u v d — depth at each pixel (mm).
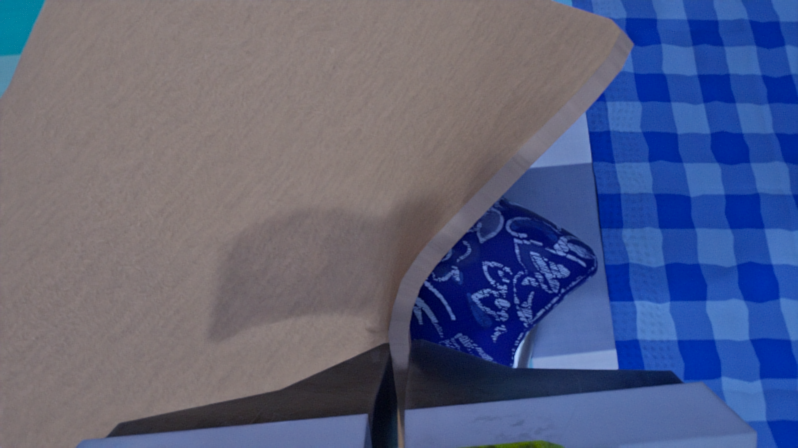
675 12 211
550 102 103
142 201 150
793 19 211
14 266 141
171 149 153
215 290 146
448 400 76
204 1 158
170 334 142
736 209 185
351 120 150
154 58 157
